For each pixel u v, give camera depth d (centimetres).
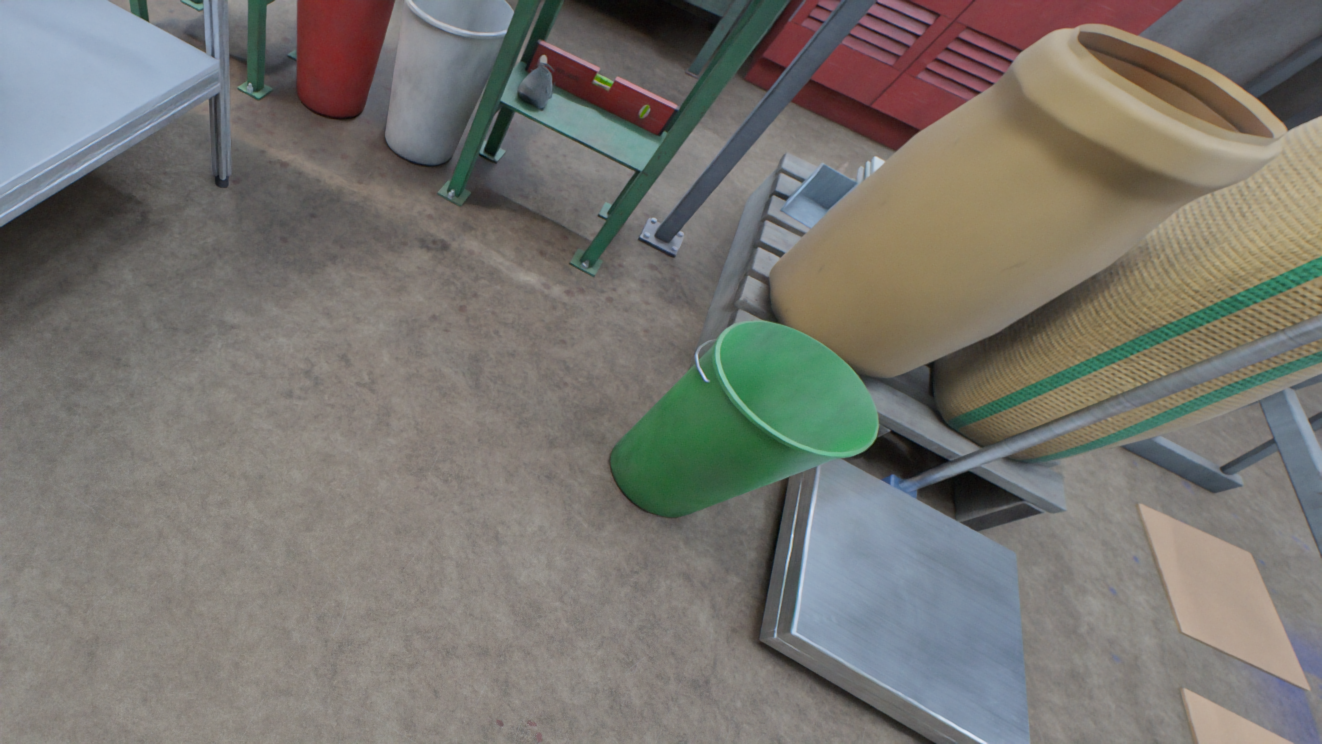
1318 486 91.3
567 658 79.6
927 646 80.6
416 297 108.1
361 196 119.4
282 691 71.4
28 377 86.2
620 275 121.4
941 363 100.4
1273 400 102.4
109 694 68.0
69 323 92.0
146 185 110.1
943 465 91.4
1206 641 100.1
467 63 106.7
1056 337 82.3
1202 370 66.7
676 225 124.4
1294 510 122.3
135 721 67.2
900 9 148.6
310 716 70.6
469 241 118.4
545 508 90.7
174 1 142.9
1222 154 60.8
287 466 86.5
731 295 112.9
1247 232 68.3
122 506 79.2
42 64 83.5
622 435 100.5
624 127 110.2
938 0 144.3
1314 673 101.5
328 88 123.8
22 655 68.4
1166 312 73.2
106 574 74.5
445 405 97.1
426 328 104.7
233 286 101.7
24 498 77.4
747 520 96.3
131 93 83.8
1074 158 66.6
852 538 87.5
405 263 112.0
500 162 133.7
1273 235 66.4
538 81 105.2
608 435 100.0
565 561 86.8
